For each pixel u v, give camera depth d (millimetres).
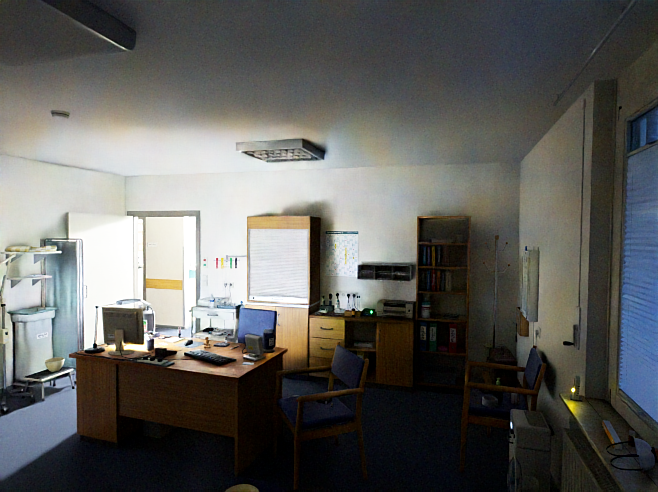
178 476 2974
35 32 1511
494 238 4667
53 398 4345
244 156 4424
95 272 5375
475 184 4707
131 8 1522
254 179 5473
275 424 3214
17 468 3055
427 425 3807
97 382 3370
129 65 2042
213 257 5677
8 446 3367
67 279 4754
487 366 3475
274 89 2363
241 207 5538
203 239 5713
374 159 4529
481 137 3470
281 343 4951
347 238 5134
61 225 5090
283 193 5364
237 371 3017
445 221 4798
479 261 4718
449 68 2043
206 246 5703
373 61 1968
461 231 4752
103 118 2998
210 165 5032
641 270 1825
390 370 4594
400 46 1809
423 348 4614
